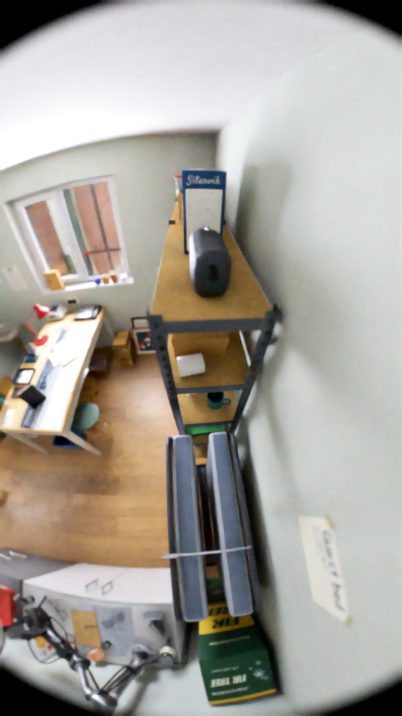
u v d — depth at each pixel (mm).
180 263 615
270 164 406
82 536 1312
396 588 118
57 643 276
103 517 1452
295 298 402
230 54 166
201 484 1427
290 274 411
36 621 321
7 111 194
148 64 190
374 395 215
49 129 454
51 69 120
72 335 1847
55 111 313
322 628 207
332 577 234
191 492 690
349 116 149
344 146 181
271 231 475
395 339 182
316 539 307
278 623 399
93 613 542
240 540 583
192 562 529
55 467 1675
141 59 168
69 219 1471
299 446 409
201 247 427
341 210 229
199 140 1102
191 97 398
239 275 576
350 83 116
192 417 916
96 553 1239
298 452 413
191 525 613
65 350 1693
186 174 467
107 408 2161
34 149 680
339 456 277
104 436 1952
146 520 1483
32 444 1530
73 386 1479
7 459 1622
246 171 588
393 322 182
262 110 363
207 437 1189
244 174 614
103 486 1632
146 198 1404
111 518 1457
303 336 384
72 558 1168
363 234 202
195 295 497
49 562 980
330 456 300
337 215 239
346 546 226
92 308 2053
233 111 534
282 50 134
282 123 300
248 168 563
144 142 1063
